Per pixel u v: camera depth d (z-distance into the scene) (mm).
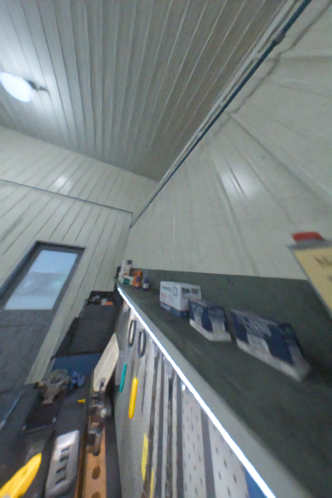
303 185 305
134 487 439
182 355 226
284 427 100
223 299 362
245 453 121
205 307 254
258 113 515
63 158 3591
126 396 684
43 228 2425
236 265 401
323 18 394
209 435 288
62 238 2446
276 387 138
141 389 580
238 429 131
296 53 424
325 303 147
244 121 555
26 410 740
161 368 502
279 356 170
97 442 525
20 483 335
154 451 410
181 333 240
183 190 950
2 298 1836
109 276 2420
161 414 431
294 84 410
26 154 3177
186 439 331
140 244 1634
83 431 673
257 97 549
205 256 536
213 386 154
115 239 2877
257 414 114
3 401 1429
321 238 174
